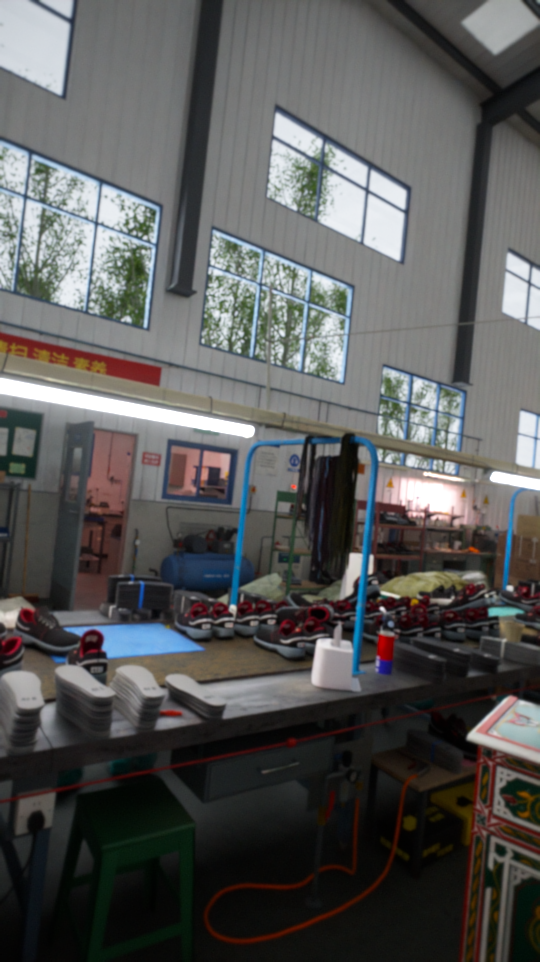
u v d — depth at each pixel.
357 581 3.161
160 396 2.002
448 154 10.312
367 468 9.378
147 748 1.491
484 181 10.583
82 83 6.472
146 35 6.878
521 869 1.388
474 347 10.973
